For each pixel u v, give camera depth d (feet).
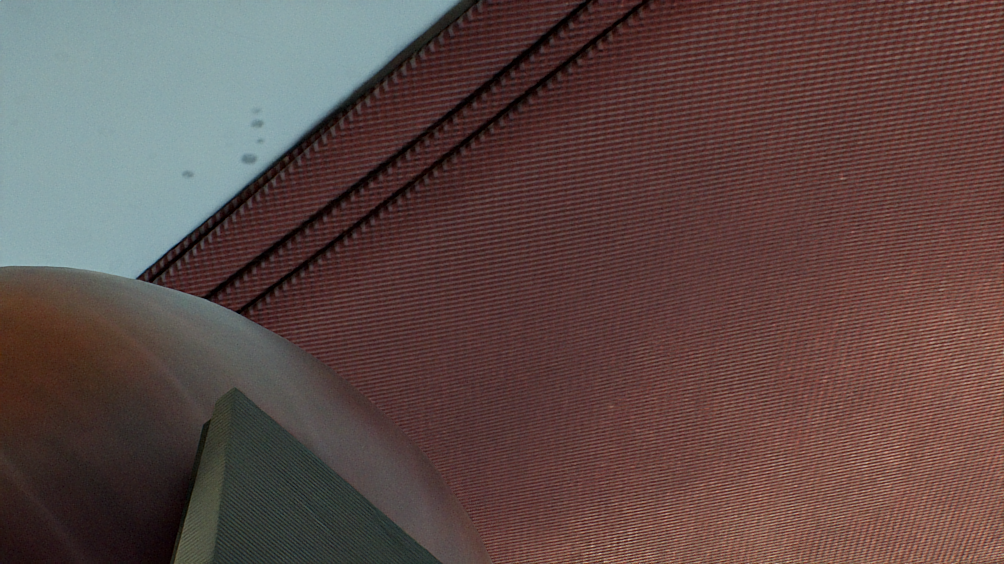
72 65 0.906
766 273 1.088
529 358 1.102
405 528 0.529
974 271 1.120
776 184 1.021
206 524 0.458
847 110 0.984
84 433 0.497
